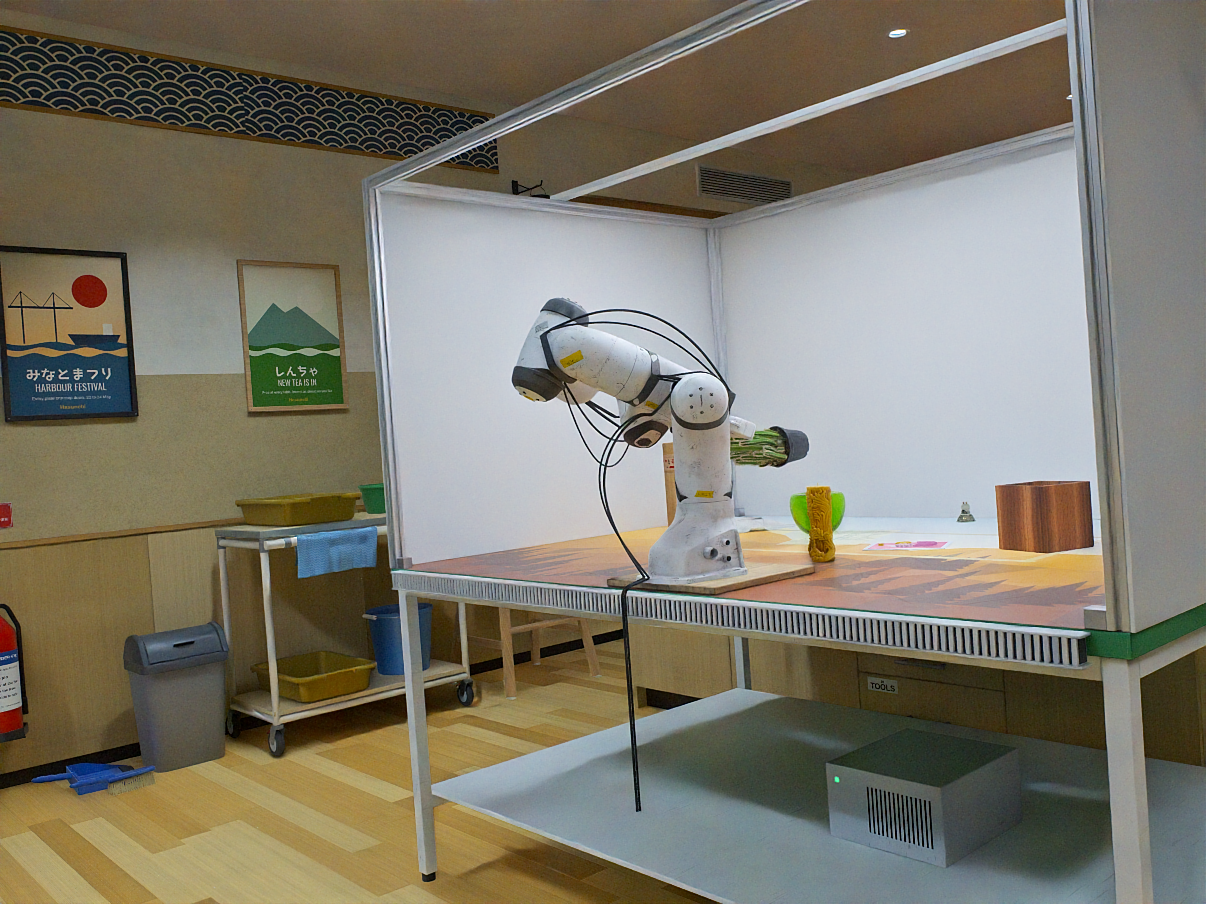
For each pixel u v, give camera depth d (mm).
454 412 2832
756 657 3719
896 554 2249
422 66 4734
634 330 3285
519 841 2906
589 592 2063
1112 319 1322
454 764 3656
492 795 2611
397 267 2733
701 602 1839
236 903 2624
